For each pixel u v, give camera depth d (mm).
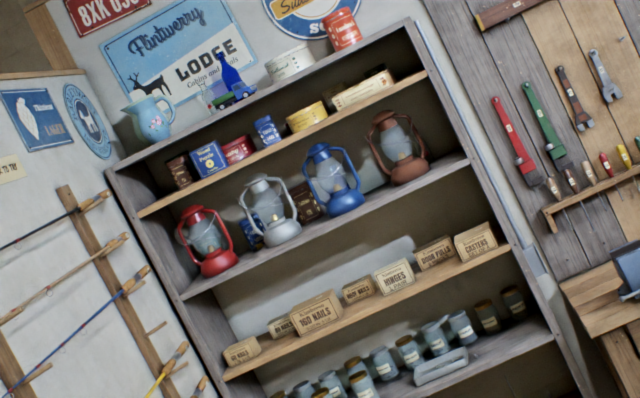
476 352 3595
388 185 3649
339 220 3401
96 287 2979
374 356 3756
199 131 3766
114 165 3435
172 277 3512
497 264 3785
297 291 3863
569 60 3629
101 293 2994
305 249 3835
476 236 3407
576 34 3615
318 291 3856
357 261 3826
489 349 3558
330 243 3824
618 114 3646
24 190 2813
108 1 3747
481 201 3754
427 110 3718
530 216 3726
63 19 3775
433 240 3659
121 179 3474
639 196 3683
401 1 3666
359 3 3675
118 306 3054
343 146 3764
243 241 3850
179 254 3705
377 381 3827
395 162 3515
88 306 2864
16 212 2702
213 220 3517
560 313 3794
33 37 8454
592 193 3617
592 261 3734
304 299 3866
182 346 3287
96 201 3042
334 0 3680
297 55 3494
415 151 3745
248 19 3720
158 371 3079
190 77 3766
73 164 3257
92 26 3766
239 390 3644
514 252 3370
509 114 3675
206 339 3554
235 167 3406
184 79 3769
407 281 3489
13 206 2701
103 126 3702
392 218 3790
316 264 3841
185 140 3808
